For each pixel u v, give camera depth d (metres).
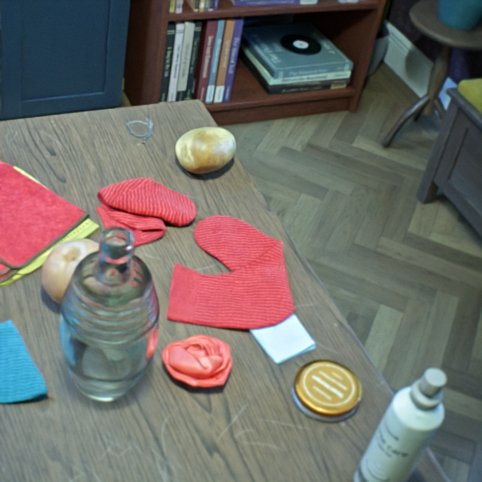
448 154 2.468
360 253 2.399
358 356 0.920
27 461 0.766
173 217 1.057
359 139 2.879
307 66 2.855
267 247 1.047
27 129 1.204
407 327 2.174
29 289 0.952
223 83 2.736
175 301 0.951
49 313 0.926
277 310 0.949
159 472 0.774
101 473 0.766
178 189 1.130
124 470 0.771
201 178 1.155
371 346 2.108
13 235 0.997
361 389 0.857
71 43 2.537
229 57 2.681
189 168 1.138
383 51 3.184
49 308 0.932
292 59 2.883
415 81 3.179
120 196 1.064
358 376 0.896
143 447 0.796
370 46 2.839
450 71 2.992
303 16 3.240
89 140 1.199
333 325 0.956
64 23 2.485
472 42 2.483
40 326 0.908
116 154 1.179
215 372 0.858
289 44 2.970
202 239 1.047
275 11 2.613
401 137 2.919
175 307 0.945
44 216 1.031
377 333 2.148
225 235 1.051
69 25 2.496
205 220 1.078
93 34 2.545
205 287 0.980
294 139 2.835
